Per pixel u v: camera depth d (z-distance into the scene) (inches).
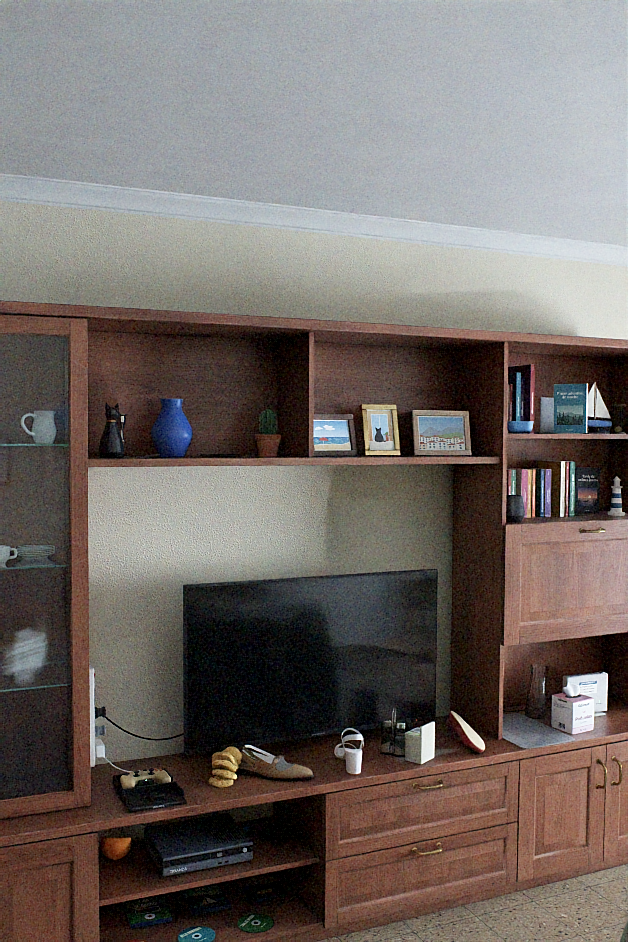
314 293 132.16
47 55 76.35
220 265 126.17
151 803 106.41
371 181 114.69
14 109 89.23
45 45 74.35
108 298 120.05
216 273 125.98
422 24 70.35
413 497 140.40
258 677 121.51
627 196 120.60
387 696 129.77
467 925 121.20
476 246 142.67
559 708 135.36
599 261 153.13
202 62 77.89
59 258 117.24
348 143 99.68
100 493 120.70
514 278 146.44
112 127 94.63
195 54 76.22
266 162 106.86
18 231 115.02
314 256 131.92
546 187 116.71
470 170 109.53
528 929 120.16
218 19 69.68
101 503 120.81
